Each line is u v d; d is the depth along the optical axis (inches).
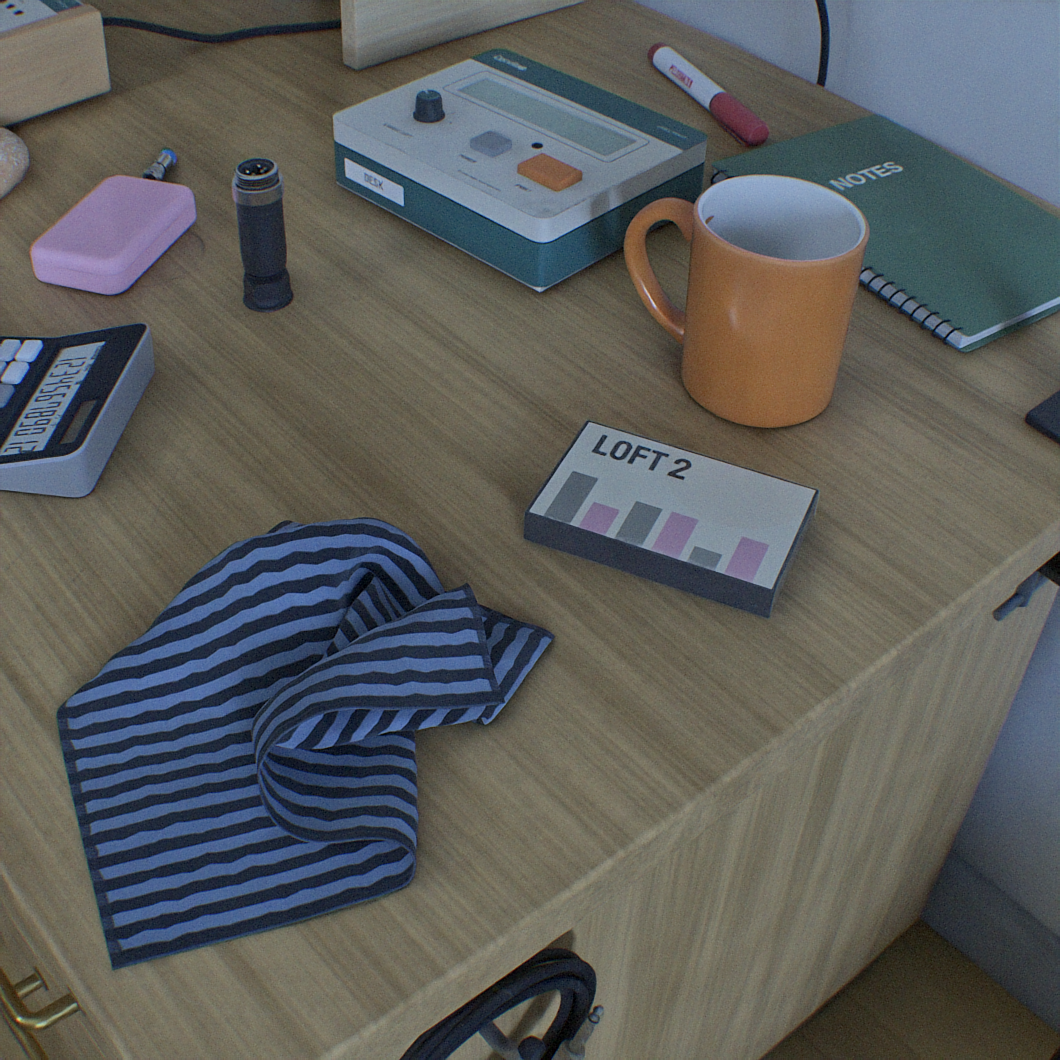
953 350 28.32
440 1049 22.68
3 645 21.72
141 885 18.56
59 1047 46.36
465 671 20.74
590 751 20.61
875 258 29.93
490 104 31.78
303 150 33.75
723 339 25.07
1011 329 28.85
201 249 30.34
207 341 27.81
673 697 21.40
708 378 25.87
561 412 26.39
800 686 21.61
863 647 22.23
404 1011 17.50
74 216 29.69
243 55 37.96
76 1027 33.23
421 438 25.73
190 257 30.10
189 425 25.86
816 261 23.58
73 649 21.72
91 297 28.93
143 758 20.15
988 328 28.16
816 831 33.91
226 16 40.10
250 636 20.87
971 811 47.40
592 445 24.69
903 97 36.66
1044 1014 47.77
